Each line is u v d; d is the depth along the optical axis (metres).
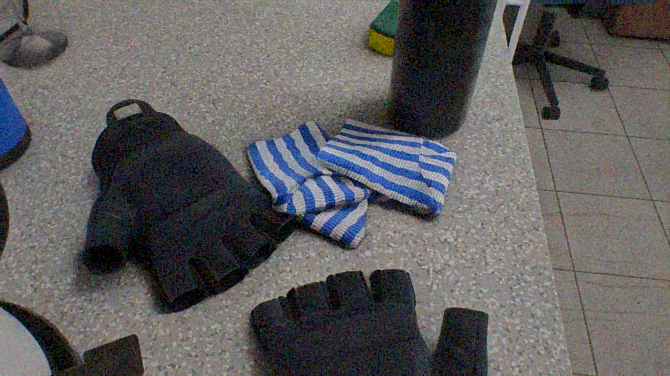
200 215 0.354
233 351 0.322
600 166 1.697
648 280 1.398
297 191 0.378
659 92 1.972
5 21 0.593
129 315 0.338
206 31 0.576
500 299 0.347
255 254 0.370
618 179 1.657
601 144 1.769
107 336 0.328
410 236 0.383
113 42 0.561
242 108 0.484
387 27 0.532
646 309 1.338
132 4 0.618
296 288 0.331
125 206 0.358
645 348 1.264
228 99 0.493
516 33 0.869
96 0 0.626
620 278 1.403
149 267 0.364
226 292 0.350
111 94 0.498
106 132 0.407
